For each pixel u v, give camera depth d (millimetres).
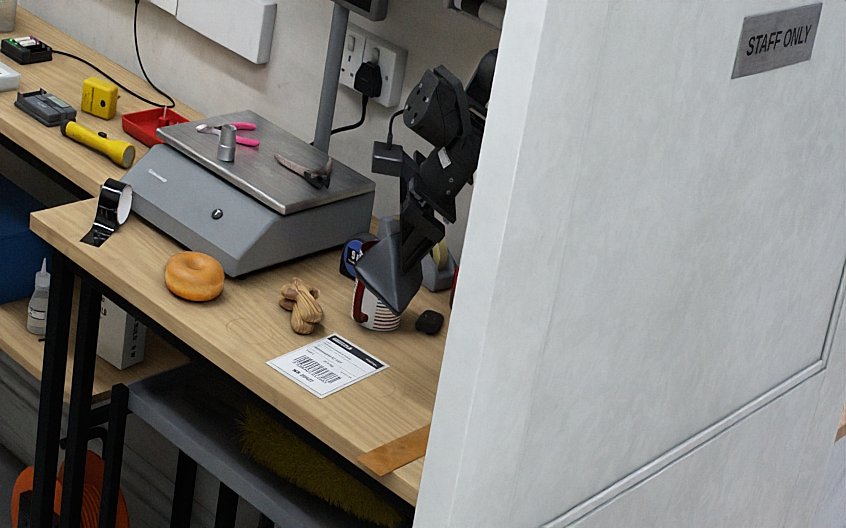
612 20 1496
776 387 2140
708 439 2003
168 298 2450
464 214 2790
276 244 2583
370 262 2315
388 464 2172
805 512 2400
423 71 2803
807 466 2336
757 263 1958
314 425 2245
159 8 3220
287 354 2378
